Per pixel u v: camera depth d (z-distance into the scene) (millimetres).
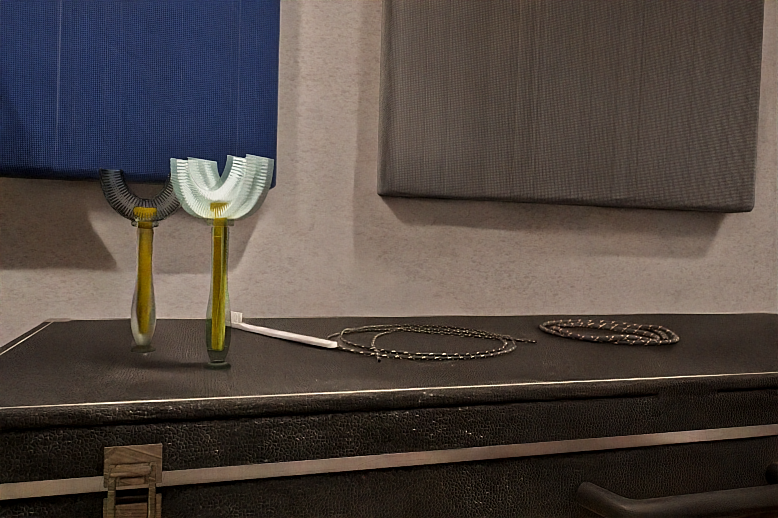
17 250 715
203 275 776
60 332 606
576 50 855
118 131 693
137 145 699
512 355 555
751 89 948
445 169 808
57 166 678
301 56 800
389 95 787
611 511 419
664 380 471
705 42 918
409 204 850
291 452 386
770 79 1023
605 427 452
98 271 741
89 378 425
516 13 827
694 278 995
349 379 444
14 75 661
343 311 830
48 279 726
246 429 378
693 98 916
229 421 376
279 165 797
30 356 491
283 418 385
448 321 769
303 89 802
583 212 930
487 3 814
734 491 440
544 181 851
